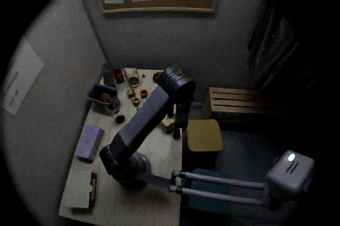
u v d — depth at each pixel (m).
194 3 0.823
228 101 1.405
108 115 1.025
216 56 1.178
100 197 0.775
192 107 1.885
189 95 0.392
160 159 0.866
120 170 0.521
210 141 1.201
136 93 1.109
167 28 1.003
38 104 0.629
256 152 1.587
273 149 1.591
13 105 0.491
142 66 1.354
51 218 0.690
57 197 0.760
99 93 1.053
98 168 0.853
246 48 1.070
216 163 1.554
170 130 0.944
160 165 0.850
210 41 1.061
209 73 1.358
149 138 0.932
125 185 0.761
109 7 0.877
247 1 0.764
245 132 1.708
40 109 0.643
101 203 0.760
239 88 1.499
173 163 0.853
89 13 0.920
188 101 0.451
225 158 1.575
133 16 0.938
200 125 1.273
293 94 1.334
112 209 0.745
